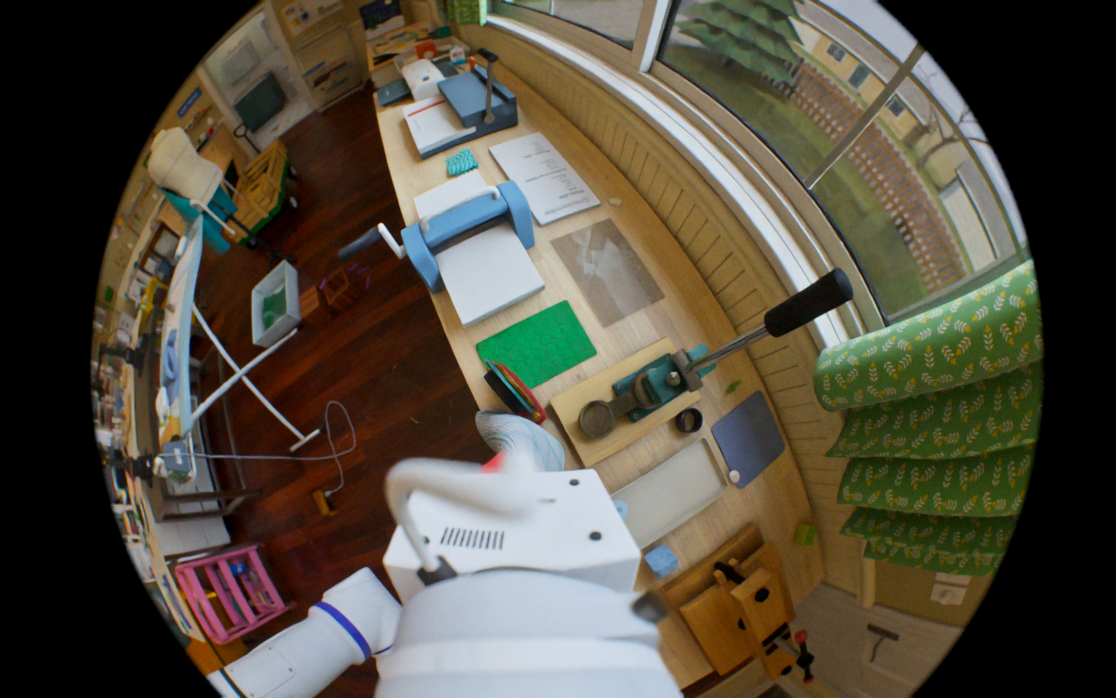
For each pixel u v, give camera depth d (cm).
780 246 40.0
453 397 130.4
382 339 133.4
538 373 57.4
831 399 32.4
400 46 95.4
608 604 7.1
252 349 125.7
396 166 67.5
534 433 35.5
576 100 67.0
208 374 116.1
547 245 63.6
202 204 50.4
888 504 21.3
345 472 118.7
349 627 32.3
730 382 59.9
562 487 17.1
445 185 59.0
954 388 14.0
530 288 54.6
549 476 18.3
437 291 59.3
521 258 55.8
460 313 52.9
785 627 31.0
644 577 50.7
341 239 143.9
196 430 96.3
